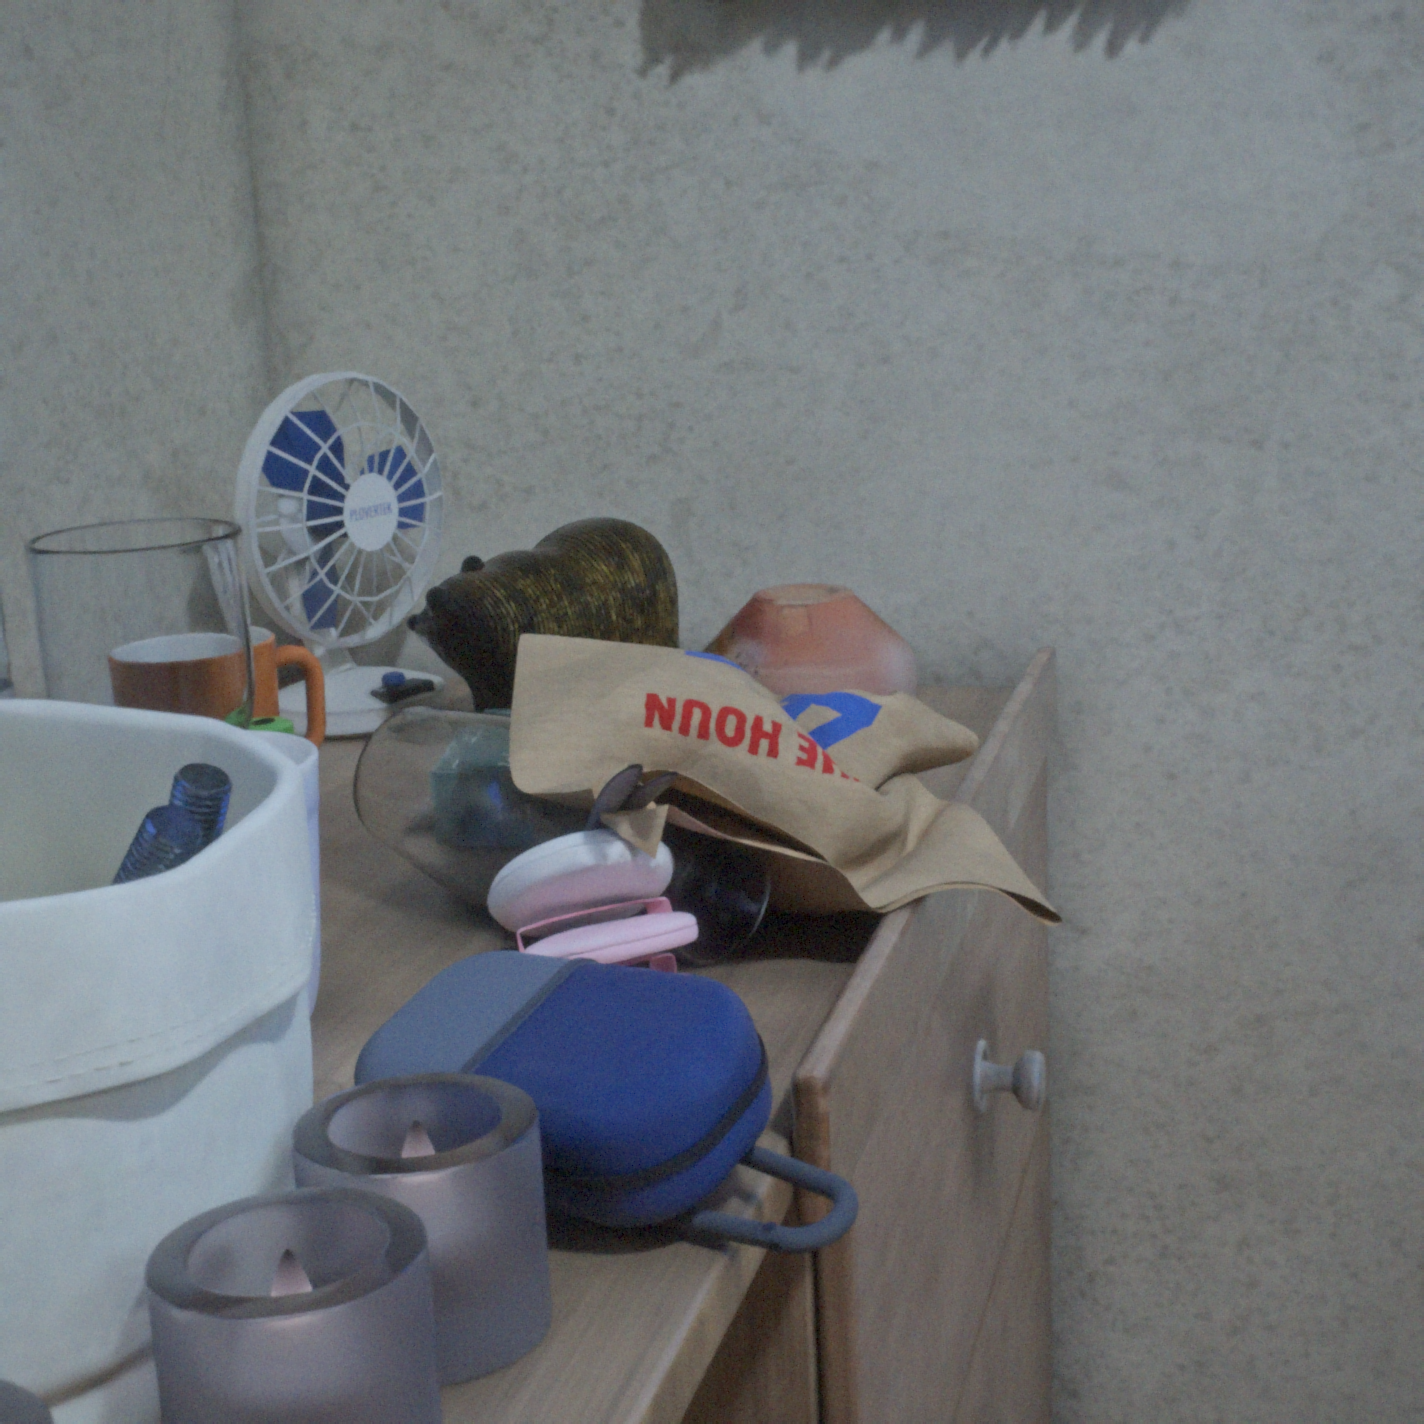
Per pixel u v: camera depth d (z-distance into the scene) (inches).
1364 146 45.90
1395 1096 50.71
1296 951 50.50
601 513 52.41
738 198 49.68
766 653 44.37
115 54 46.61
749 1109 24.33
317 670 42.47
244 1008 20.94
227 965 20.63
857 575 51.10
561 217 50.89
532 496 52.77
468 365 52.39
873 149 48.61
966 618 50.65
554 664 35.22
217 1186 21.00
